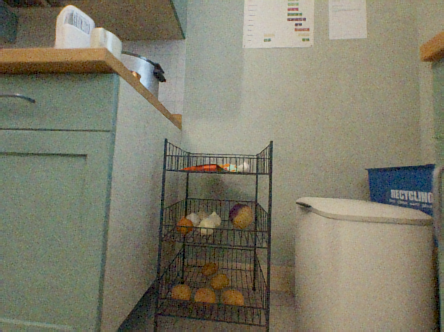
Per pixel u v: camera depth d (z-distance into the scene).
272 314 0.755
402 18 0.968
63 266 0.437
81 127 0.449
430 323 0.418
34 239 0.448
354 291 0.436
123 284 0.513
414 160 0.917
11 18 1.129
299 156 0.965
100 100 0.449
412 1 0.969
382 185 0.749
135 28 0.994
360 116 0.953
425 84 0.908
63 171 0.453
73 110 0.453
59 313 0.430
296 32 1.010
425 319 0.419
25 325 0.427
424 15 0.924
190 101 1.037
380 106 0.948
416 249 0.430
